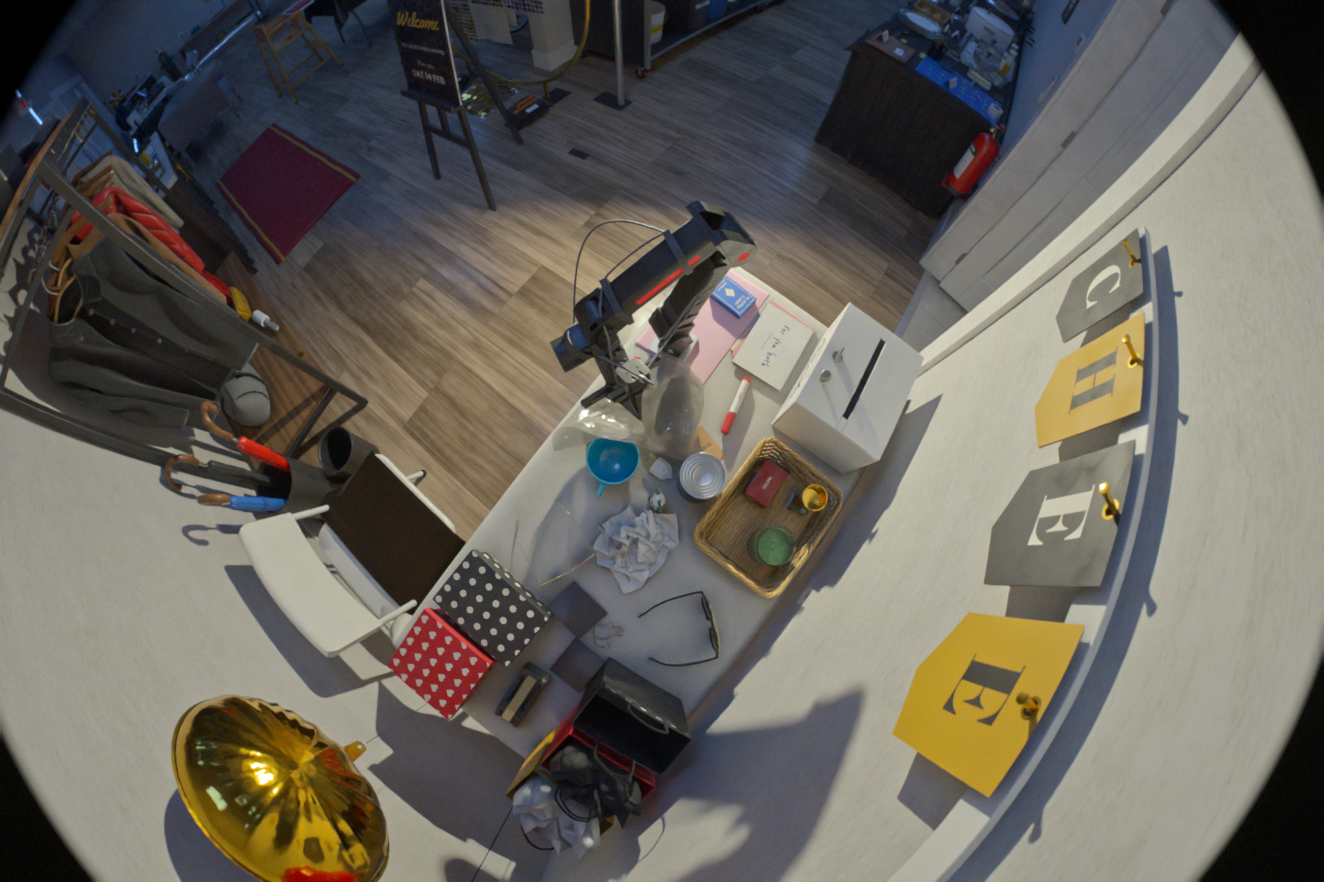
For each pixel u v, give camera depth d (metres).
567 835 0.579
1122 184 0.360
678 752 0.671
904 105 1.583
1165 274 0.257
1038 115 0.923
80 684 0.204
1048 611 0.278
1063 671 0.188
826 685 0.565
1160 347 0.252
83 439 0.549
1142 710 0.119
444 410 1.795
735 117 2.195
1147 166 0.286
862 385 1.035
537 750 0.785
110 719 0.228
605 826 0.640
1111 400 0.276
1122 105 0.576
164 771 0.268
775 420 0.987
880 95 1.621
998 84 1.418
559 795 0.600
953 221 1.643
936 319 1.911
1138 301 0.277
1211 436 0.154
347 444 1.670
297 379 1.548
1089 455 0.282
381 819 0.441
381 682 1.113
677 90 2.251
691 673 0.898
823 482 0.940
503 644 0.823
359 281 1.947
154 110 1.778
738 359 1.048
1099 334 0.382
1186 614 0.124
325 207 2.069
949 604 0.438
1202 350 0.183
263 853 0.224
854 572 0.757
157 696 0.381
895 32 1.498
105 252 0.473
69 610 0.271
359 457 1.565
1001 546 0.352
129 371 0.730
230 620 0.763
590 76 2.289
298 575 0.972
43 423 0.383
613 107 2.197
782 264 1.957
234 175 2.238
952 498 0.588
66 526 0.365
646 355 1.059
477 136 2.165
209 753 0.281
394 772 0.796
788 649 0.777
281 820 0.282
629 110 2.199
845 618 0.666
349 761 0.501
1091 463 0.274
